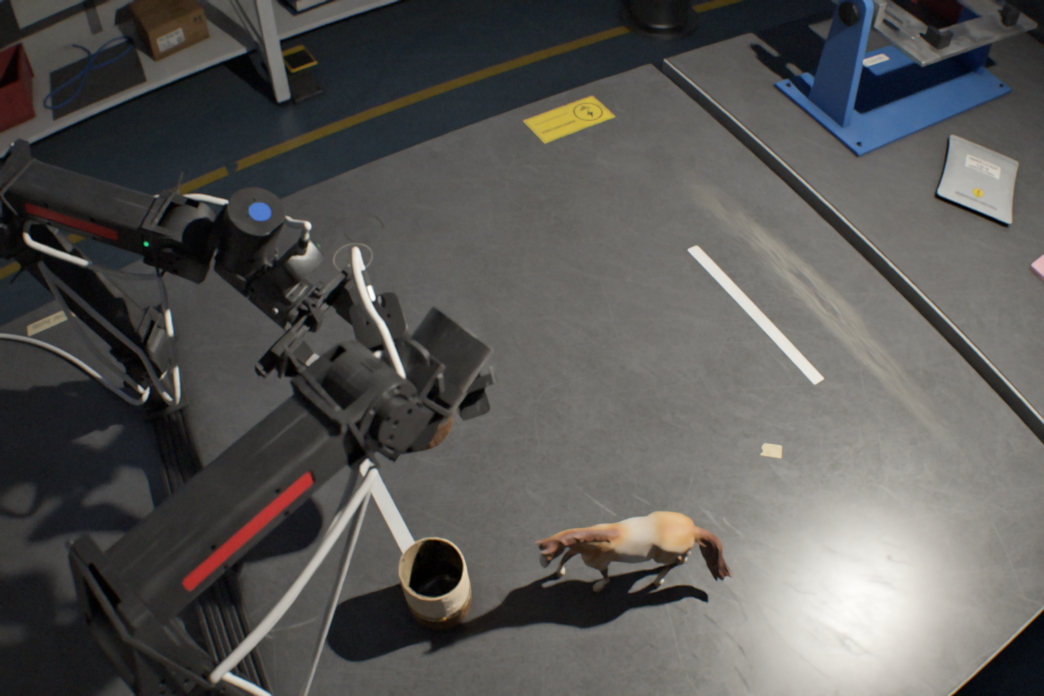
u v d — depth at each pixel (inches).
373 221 54.78
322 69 121.57
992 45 71.92
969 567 41.02
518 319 50.18
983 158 59.77
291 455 23.02
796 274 52.96
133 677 20.67
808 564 41.25
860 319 50.91
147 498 42.18
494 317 50.22
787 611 39.74
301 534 41.50
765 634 39.03
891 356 49.26
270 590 39.58
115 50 113.61
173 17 109.36
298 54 114.73
